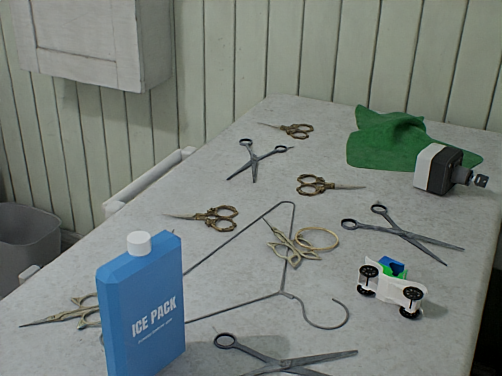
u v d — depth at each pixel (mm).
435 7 1241
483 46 1233
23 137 1983
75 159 1920
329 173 1035
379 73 1355
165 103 1661
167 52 1557
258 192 973
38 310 715
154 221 891
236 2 1434
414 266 806
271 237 860
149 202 939
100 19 1456
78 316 707
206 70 1554
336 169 1049
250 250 831
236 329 693
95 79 1538
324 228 874
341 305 732
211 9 1470
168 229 873
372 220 905
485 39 1226
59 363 642
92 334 681
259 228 880
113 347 564
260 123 1207
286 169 1046
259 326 698
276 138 1158
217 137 1157
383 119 1223
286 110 1285
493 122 1292
